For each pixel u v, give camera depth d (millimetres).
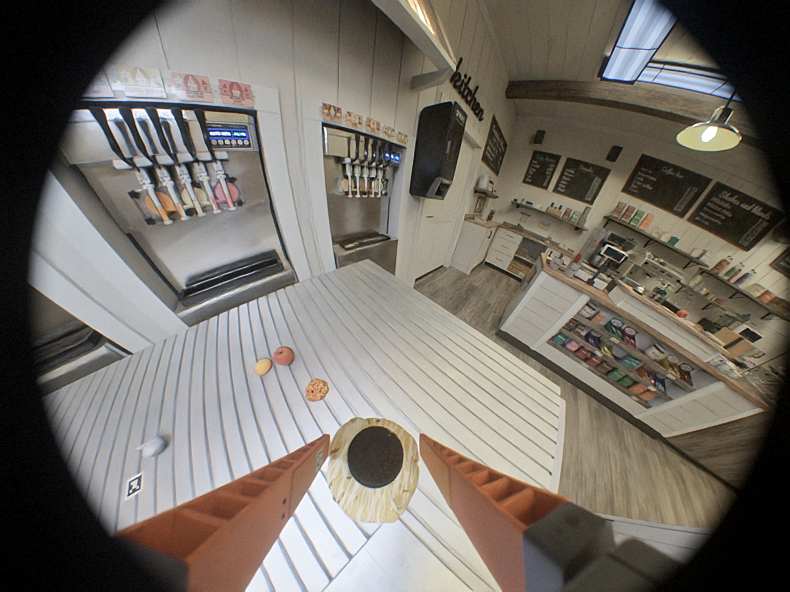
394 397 403
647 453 564
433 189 1022
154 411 180
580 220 1823
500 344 1506
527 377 489
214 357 351
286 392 349
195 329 397
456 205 2031
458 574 119
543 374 1244
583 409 949
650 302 577
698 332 387
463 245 2487
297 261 780
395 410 375
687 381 459
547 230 2347
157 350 286
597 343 939
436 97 782
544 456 285
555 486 226
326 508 185
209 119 239
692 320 1031
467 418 374
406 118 759
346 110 516
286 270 726
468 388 447
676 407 502
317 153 560
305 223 723
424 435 110
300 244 747
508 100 1382
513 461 283
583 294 888
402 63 513
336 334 553
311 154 545
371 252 1155
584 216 1757
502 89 1172
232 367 350
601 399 964
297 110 408
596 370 957
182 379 266
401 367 482
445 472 61
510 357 558
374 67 461
